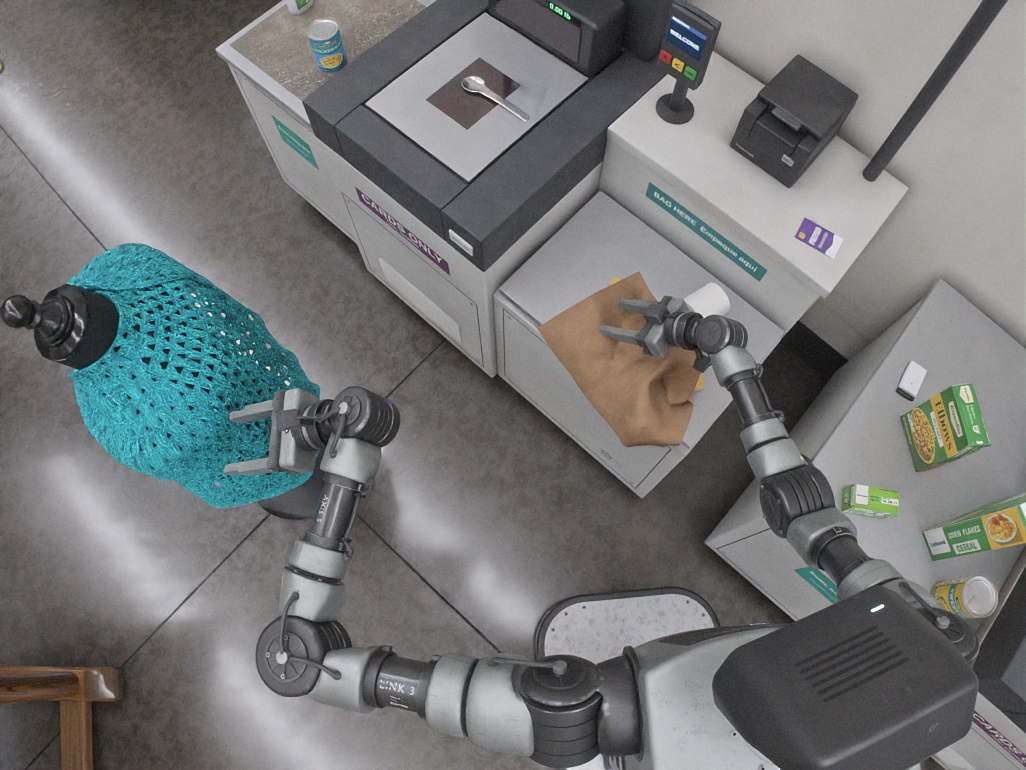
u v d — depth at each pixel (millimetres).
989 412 1335
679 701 670
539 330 1448
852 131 1359
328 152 1514
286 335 2119
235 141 2367
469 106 1380
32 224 2260
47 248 2226
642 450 1563
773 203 1311
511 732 707
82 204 2284
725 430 2030
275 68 1613
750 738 490
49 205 2285
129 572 1873
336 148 1455
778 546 1447
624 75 1412
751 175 1332
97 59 2521
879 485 1285
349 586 1874
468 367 2088
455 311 1736
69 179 2322
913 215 1399
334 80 1404
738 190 1319
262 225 2250
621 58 1429
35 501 1934
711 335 1168
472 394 2060
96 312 942
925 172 1296
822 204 1312
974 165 1197
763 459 1070
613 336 1343
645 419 1354
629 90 1399
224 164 2334
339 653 795
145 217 2263
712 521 1941
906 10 1071
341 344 2110
